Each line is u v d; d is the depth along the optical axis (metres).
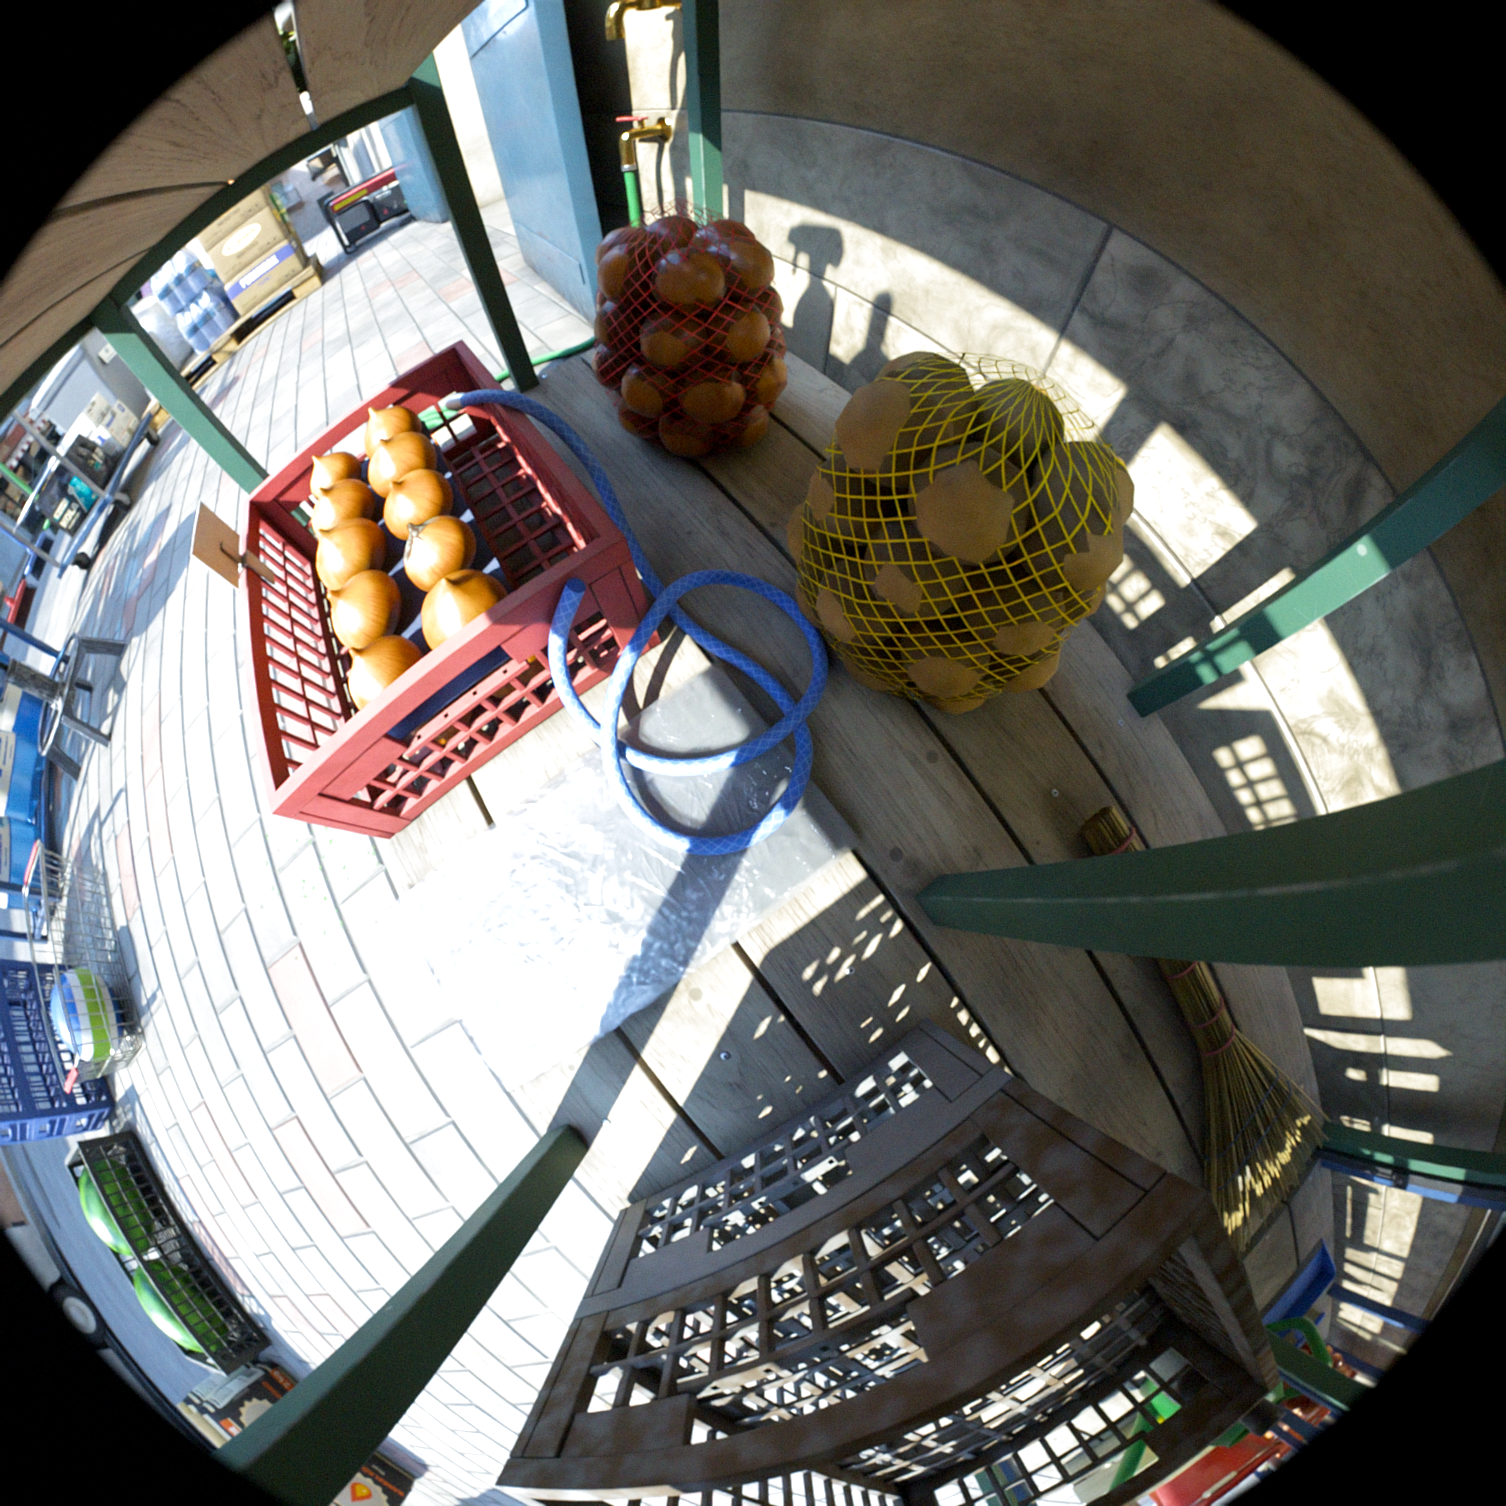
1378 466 0.118
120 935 0.431
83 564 0.687
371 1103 0.420
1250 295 0.129
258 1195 0.338
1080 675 0.425
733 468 0.481
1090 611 0.271
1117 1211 0.089
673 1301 0.159
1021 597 0.247
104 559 0.722
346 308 0.965
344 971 0.464
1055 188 0.180
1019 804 0.393
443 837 0.382
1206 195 0.090
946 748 0.416
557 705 0.394
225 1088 0.391
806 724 0.388
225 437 0.276
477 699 0.315
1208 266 0.140
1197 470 0.276
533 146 0.384
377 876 0.497
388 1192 0.386
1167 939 0.125
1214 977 0.351
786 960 0.362
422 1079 0.437
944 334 0.402
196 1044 0.403
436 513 0.334
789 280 0.502
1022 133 0.149
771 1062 0.342
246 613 0.275
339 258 1.308
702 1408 0.131
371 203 1.119
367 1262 0.337
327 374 0.808
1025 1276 0.089
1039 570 0.227
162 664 0.582
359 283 1.043
